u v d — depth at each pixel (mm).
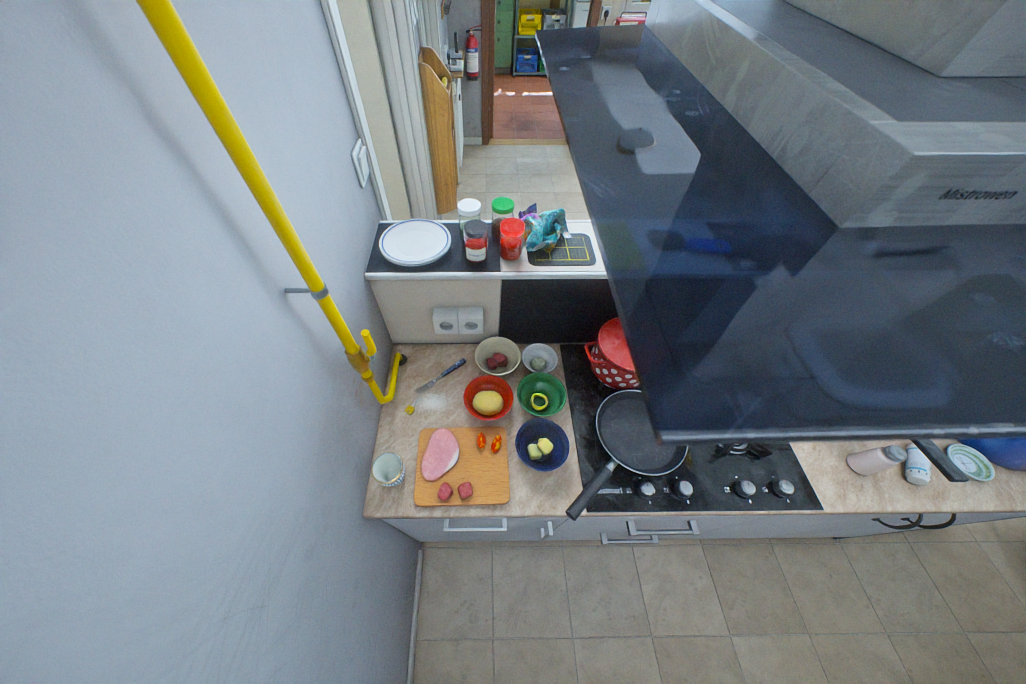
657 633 1417
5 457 212
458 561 1559
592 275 854
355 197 798
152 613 305
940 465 716
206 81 295
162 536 314
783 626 1431
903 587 1509
